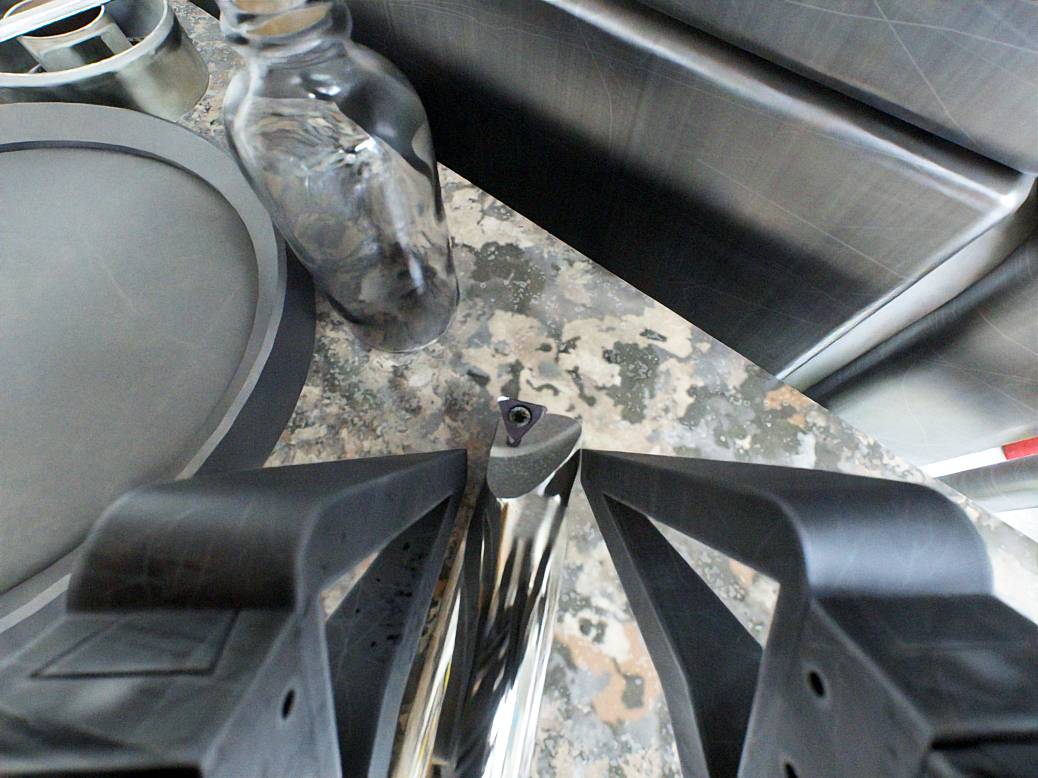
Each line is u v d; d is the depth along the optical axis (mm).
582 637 107
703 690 63
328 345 138
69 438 106
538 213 204
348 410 129
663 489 69
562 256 157
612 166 158
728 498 52
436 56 175
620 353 141
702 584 79
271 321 114
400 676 67
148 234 133
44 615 88
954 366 130
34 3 167
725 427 132
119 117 147
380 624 69
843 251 127
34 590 89
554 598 92
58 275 126
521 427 116
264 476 51
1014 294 111
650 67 125
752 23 103
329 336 139
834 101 108
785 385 139
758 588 113
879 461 129
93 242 131
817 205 122
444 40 166
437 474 84
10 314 120
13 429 106
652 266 181
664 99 129
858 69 97
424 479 75
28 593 88
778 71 112
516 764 78
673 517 66
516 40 146
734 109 119
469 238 159
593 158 161
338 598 108
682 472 63
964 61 86
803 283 142
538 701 85
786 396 137
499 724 78
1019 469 186
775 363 176
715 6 105
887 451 131
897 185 107
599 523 102
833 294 138
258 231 132
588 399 134
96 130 148
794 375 190
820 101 108
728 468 65
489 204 167
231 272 129
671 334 145
